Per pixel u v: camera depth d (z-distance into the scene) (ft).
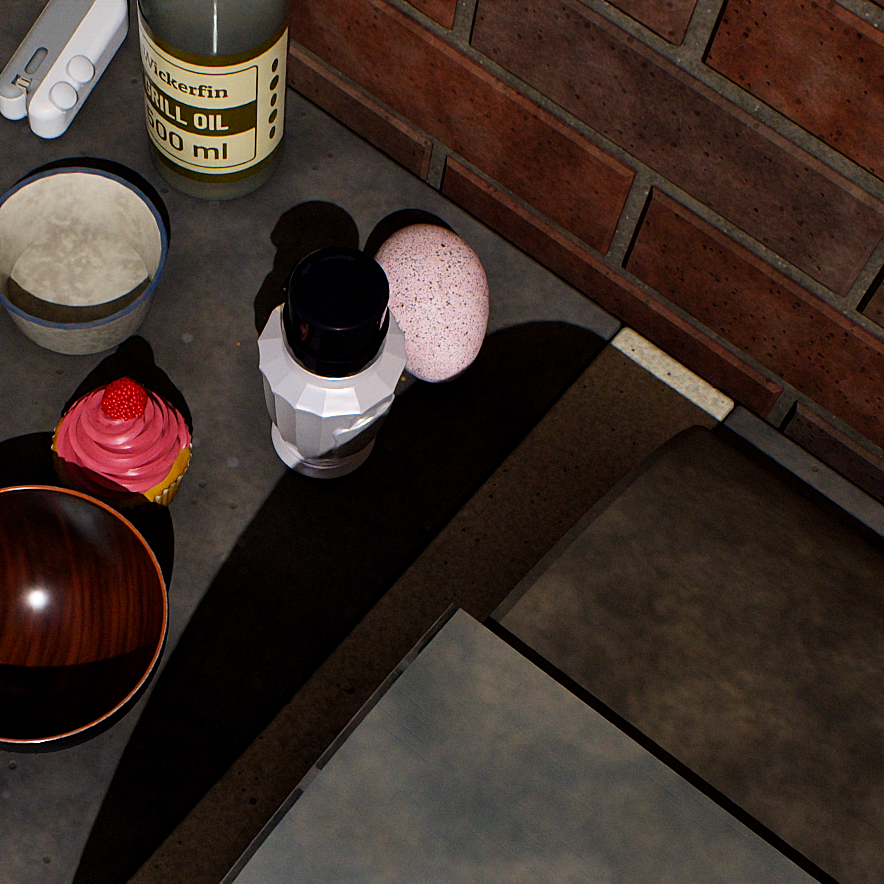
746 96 2.386
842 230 2.438
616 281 2.891
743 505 2.031
